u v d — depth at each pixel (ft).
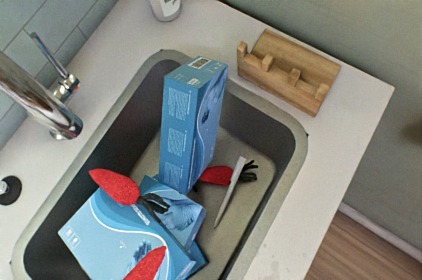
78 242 1.506
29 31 1.631
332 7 1.698
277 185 1.549
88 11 1.902
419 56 1.610
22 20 1.572
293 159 1.581
